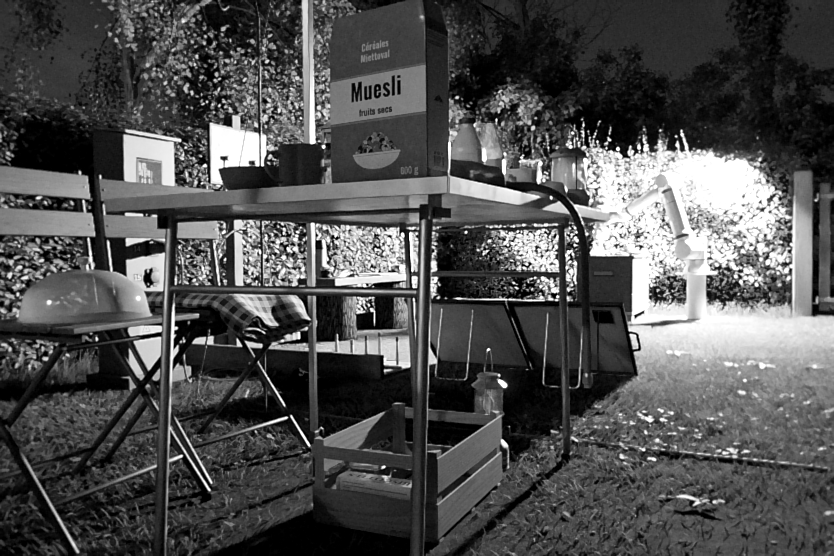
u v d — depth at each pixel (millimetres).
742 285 6506
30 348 3473
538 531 1501
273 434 2358
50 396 2984
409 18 1063
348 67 1132
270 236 5336
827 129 11231
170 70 9121
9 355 3330
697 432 2313
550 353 3466
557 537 1475
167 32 9220
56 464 1966
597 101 9520
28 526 1552
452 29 9380
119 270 3170
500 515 1589
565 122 9910
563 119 10227
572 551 1403
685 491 1744
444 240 8304
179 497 1743
